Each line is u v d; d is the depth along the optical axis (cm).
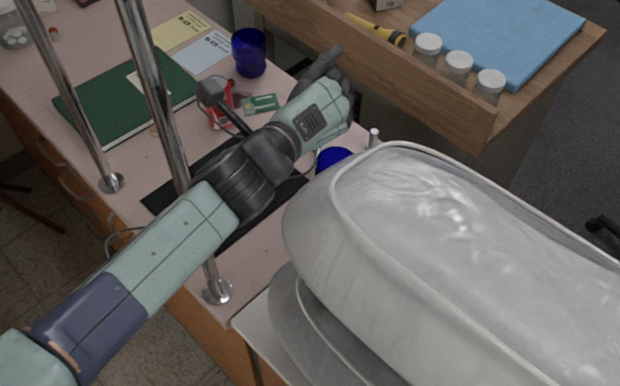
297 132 66.7
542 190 221.2
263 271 103.5
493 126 119.9
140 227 108.3
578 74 261.0
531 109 143.8
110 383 175.9
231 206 58.9
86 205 176.5
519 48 131.2
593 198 219.1
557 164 229.1
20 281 196.6
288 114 66.5
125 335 47.0
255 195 59.3
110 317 46.6
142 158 119.3
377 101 136.7
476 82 117.4
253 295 100.7
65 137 122.7
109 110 124.7
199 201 55.3
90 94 127.6
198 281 102.2
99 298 46.5
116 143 121.1
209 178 58.0
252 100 129.3
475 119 112.8
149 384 175.8
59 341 43.3
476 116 112.1
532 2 141.7
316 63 70.6
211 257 88.9
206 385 175.7
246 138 63.3
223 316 98.3
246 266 104.1
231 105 119.8
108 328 46.2
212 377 177.2
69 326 44.4
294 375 92.2
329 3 145.1
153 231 51.6
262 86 132.5
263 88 132.1
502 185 181.1
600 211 215.4
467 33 134.3
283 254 105.7
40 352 42.3
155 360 180.3
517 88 124.5
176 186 72.3
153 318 188.7
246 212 59.0
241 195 58.7
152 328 186.7
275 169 63.0
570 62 132.1
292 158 64.8
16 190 208.0
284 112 66.7
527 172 226.5
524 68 127.1
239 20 174.9
